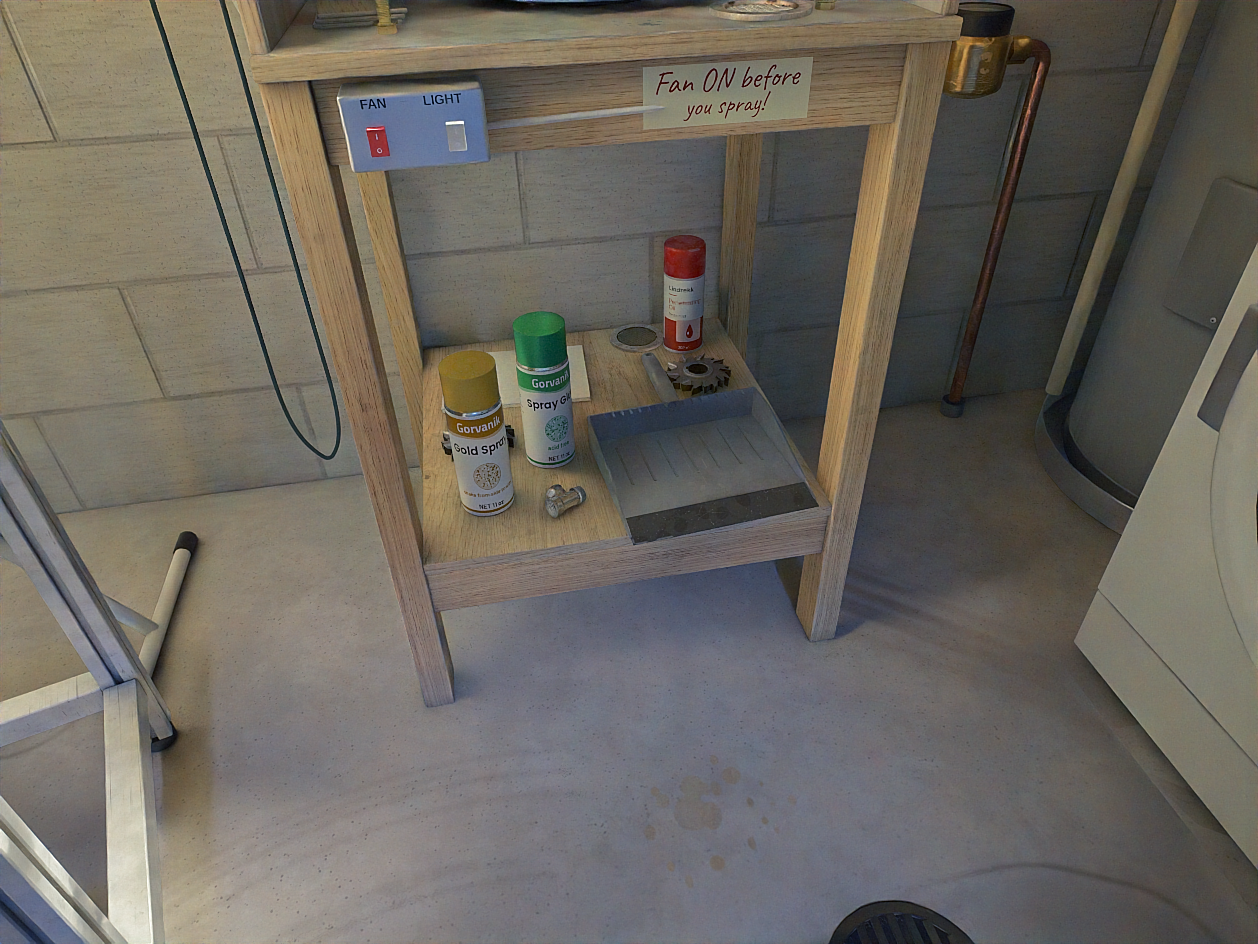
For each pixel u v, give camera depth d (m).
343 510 1.445
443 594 1.007
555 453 1.092
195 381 1.353
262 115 1.141
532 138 0.711
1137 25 1.306
